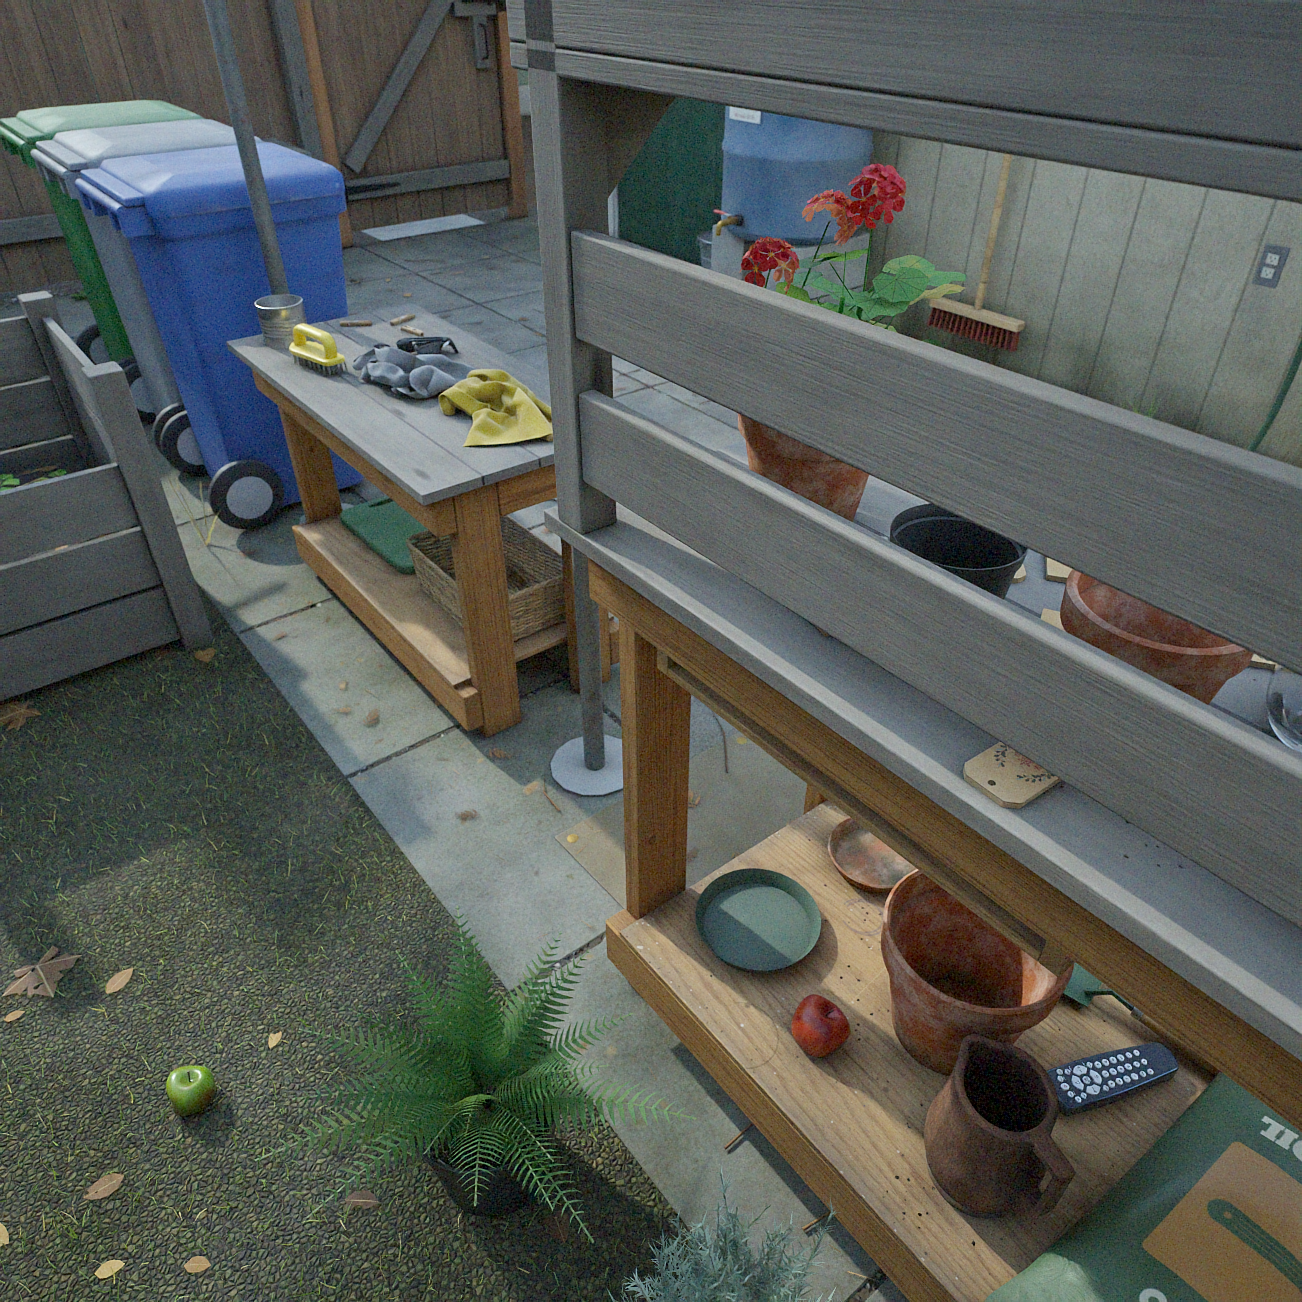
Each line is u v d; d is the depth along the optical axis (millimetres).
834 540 696
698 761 1969
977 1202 1047
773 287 3786
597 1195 1295
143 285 2747
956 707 662
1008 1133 988
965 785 696
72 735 2032
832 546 700
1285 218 2817
